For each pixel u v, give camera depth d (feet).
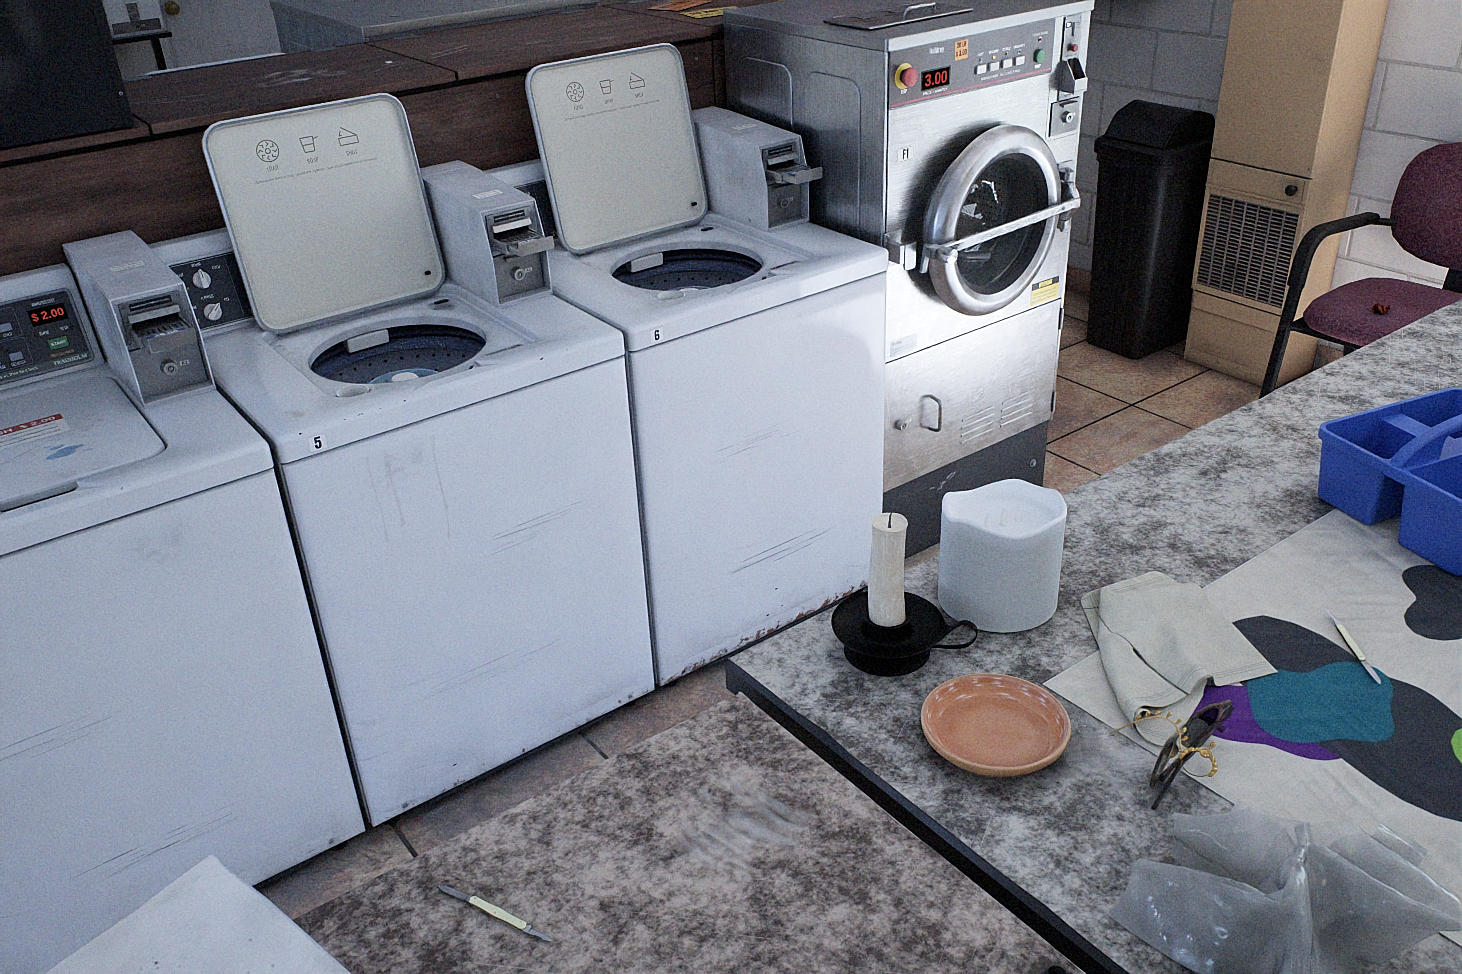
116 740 6.900
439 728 8.242
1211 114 13.411
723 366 8.537
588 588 8.557
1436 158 11.789
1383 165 12.572
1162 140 13.178
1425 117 12.095
